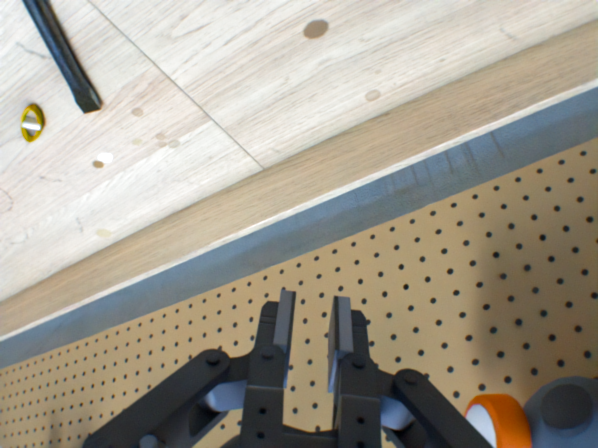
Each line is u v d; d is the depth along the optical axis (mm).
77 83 530
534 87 548
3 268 862
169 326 677
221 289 659
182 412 146
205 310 656
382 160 614
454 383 452
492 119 558
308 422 509
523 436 326
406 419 165
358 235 587
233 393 166
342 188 630
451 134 579
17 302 923
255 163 708
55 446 688
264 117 637
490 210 514
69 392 725
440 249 524
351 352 177
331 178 643
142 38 517
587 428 308
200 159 688
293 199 660
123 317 776
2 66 514
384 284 540
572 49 543
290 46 550
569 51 544
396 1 514
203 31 520
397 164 602
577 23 550
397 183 624
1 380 844
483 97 579
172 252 738
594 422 309
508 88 566
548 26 552
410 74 601
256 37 535
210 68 563
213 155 684
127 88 570
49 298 864
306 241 656
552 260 456
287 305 198
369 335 521
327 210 662
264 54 556
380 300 533
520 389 419
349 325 190
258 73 577
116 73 550
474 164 579
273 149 688
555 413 319
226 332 621
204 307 660
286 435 141
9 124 587
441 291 502
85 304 846
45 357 799
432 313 496
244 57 556
